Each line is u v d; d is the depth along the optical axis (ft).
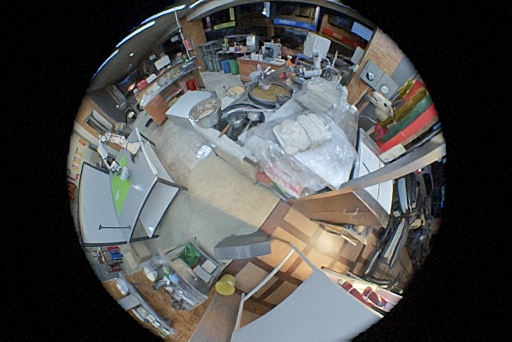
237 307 2.435
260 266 4.063
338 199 1.720
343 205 1.734
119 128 4.388
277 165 2.071
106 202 1.828
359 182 0.936
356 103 4.330
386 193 1.149
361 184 0.915
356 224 1.858
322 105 1.539
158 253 1.908
